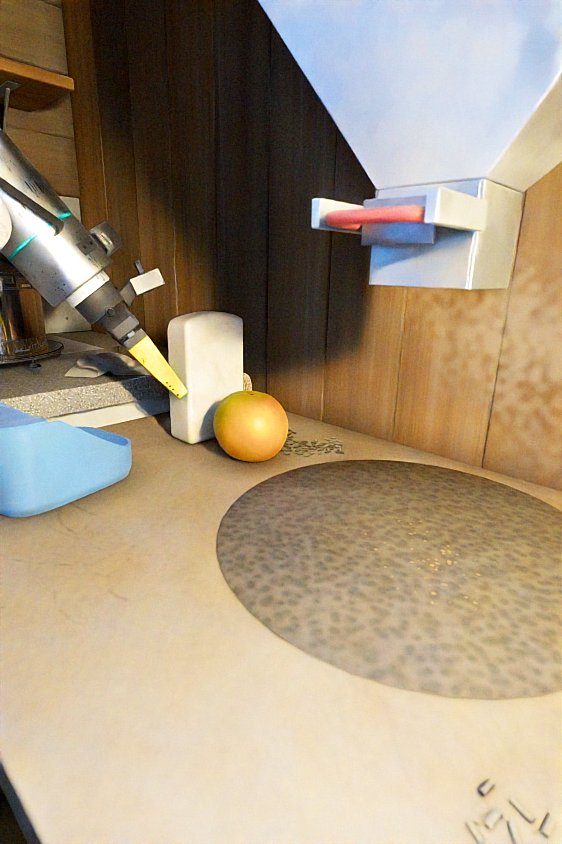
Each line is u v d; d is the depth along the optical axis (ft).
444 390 2.227
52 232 1.842
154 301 3.705
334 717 0.939
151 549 1.478
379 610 1.219
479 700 0.985
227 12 2.638
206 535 1.563
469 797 0.802
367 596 1.271
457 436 2.230
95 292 2.002
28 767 0.831
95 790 0.798
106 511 1.697
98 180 3.902
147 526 1.607
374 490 1.885
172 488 1.886
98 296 2.009
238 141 2.777
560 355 1.869
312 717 0.938
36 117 3.797
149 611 1.213
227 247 3.023
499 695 0.989
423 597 1.273
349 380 2.589
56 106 3.882
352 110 1.253
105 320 2.009
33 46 3.681
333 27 1.215
